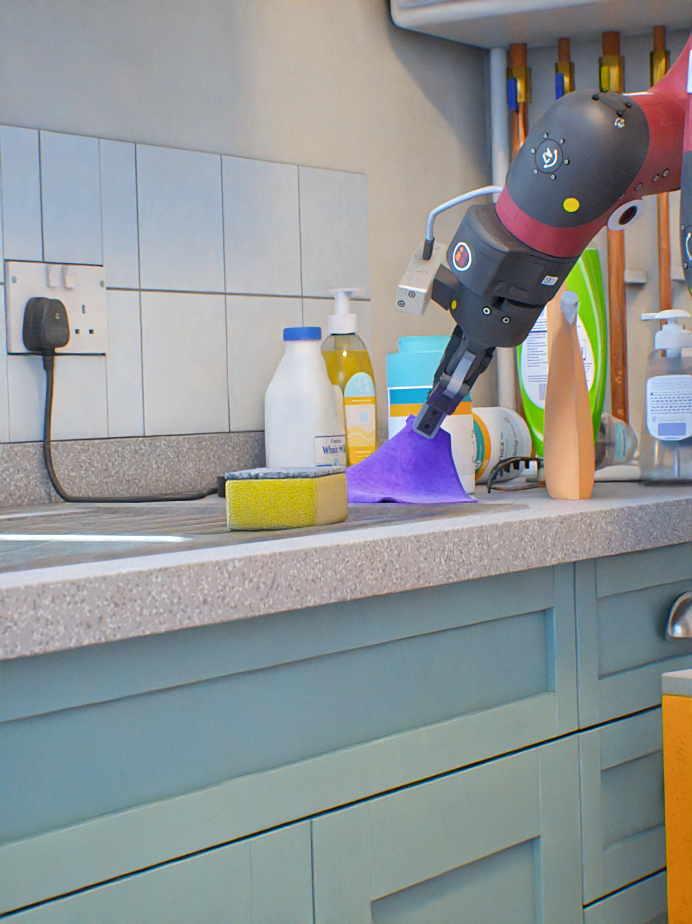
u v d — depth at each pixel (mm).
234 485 1619
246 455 2416
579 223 1778
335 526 1554
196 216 2363
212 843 1376
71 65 2196
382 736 1564
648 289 2806
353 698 1532
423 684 1613
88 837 1273
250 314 2446
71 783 1273
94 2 2228
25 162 2129
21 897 1223
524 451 2331
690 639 2022
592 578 1833
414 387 2060
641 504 1822
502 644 1716
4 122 2111
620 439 2550
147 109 2300
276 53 2504
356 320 2449
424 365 2057
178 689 1361
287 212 2512
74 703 1264
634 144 1756
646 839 1918
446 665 1642
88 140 2210
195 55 2373
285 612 1447
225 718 1402
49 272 2145
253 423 2449
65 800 1268
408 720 1594
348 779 1510
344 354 2427
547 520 1678
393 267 2717
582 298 2168
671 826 1672
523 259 1802
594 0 2538
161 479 2286
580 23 2682
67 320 2131
